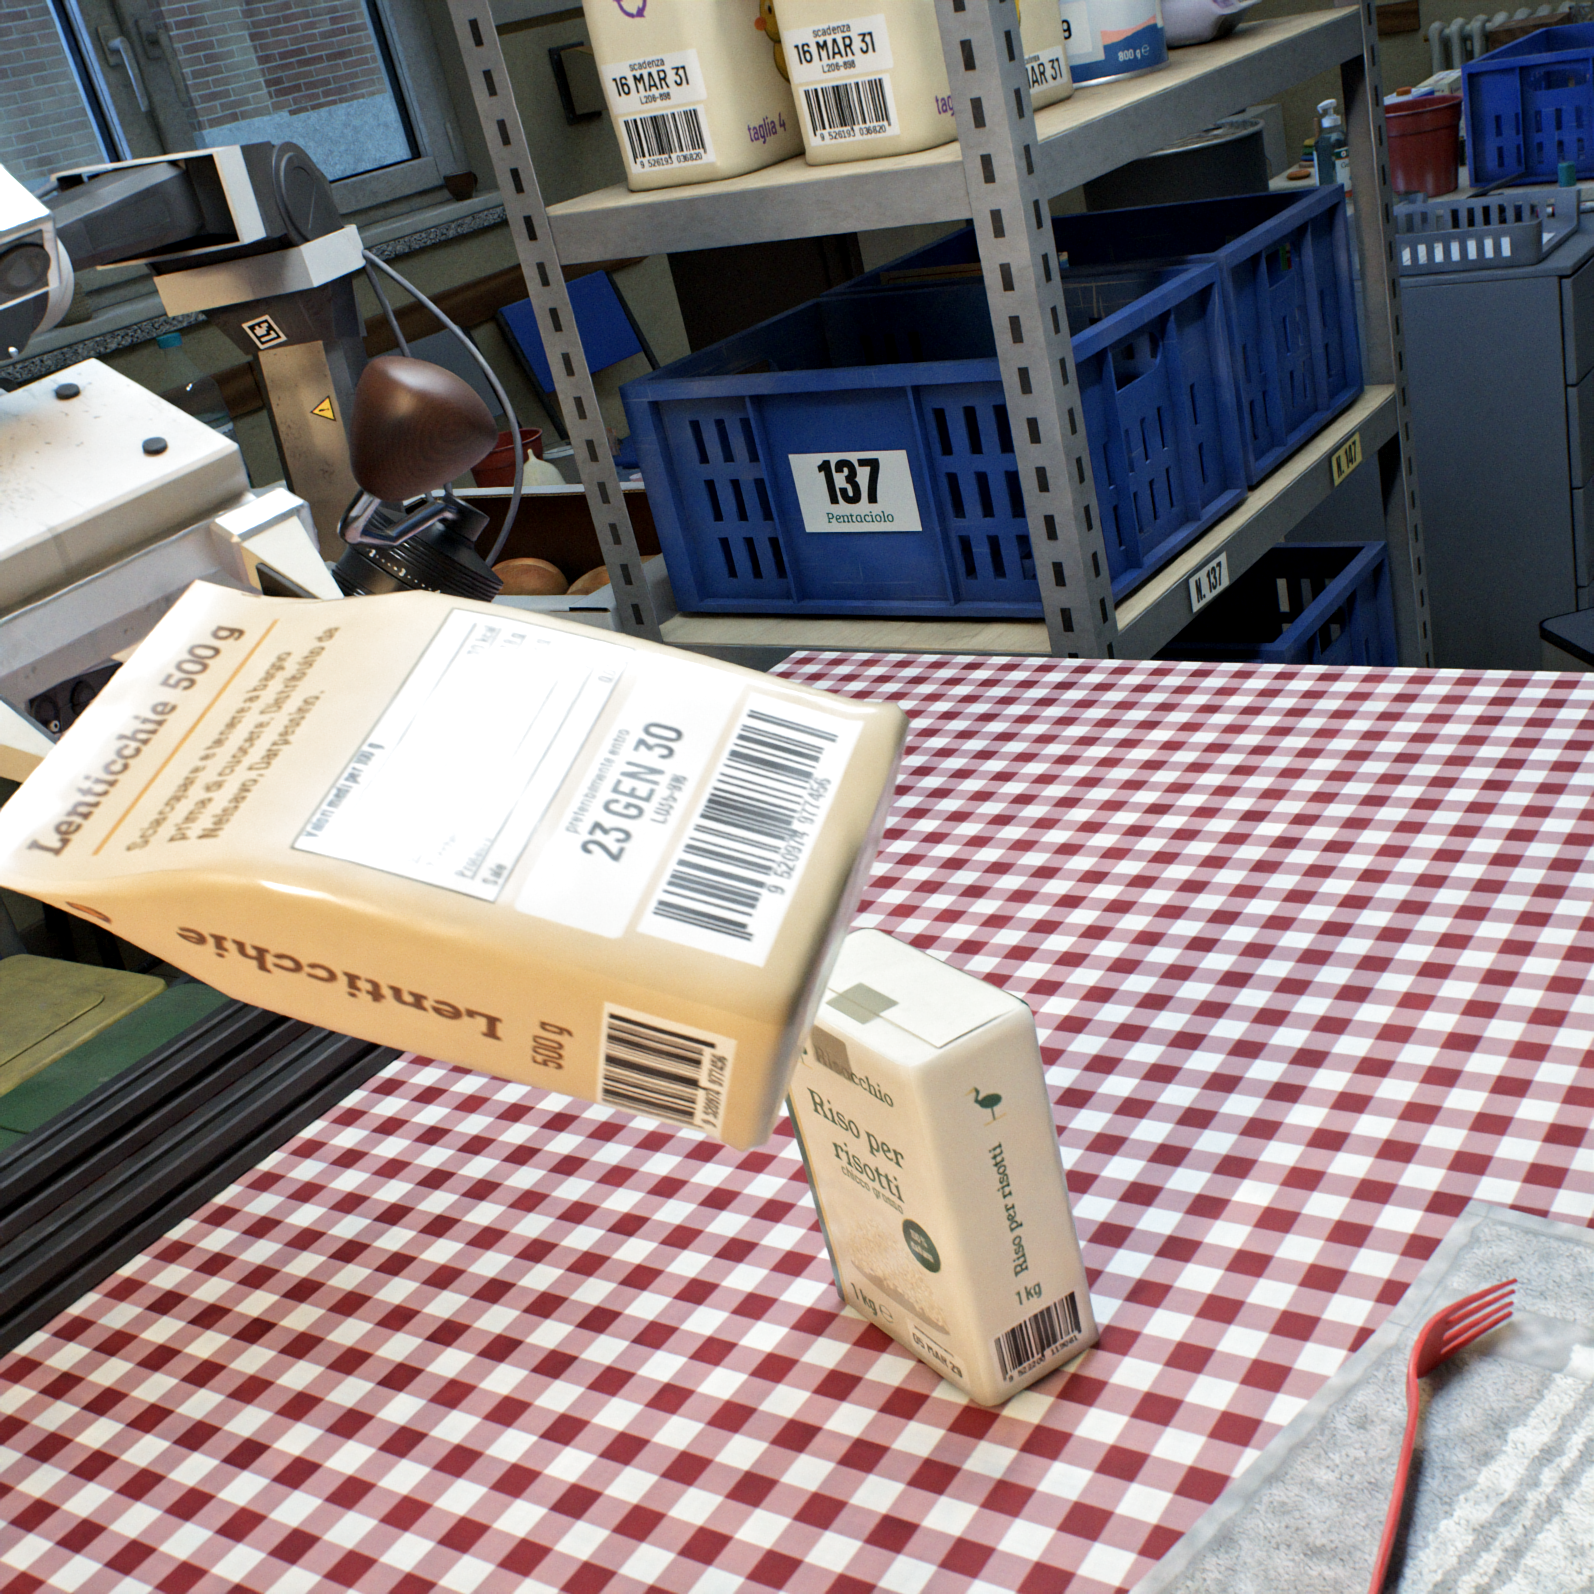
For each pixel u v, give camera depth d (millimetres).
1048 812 1170
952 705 1358
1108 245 2002
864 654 1489
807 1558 667
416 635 426
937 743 1301
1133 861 1091
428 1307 840
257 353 1032
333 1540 721
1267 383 1781
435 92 4114
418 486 591
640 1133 933
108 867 393
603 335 4379
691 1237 849
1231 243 1693
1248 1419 686
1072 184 1376
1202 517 1650
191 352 3576
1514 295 2884
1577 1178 770
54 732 739
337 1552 714
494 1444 751
